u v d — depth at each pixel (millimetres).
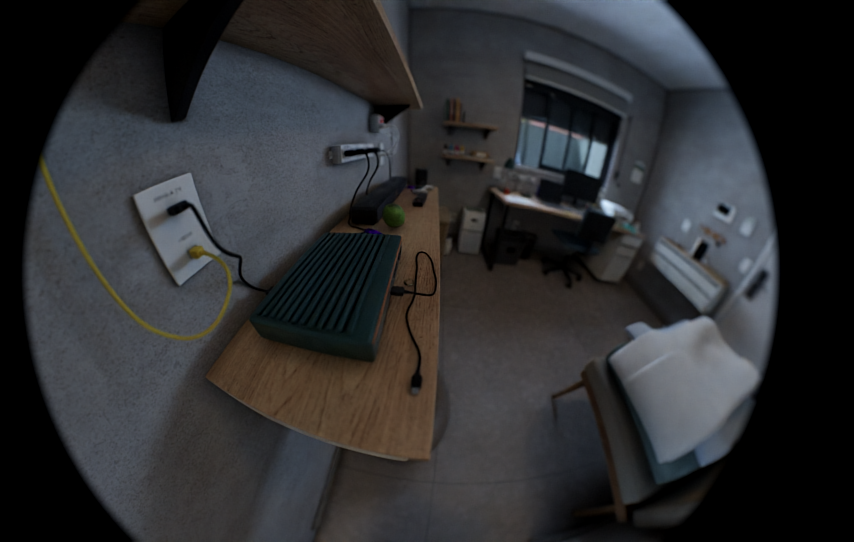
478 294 1659
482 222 1969
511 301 1576
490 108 1498
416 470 653
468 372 1082
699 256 640
